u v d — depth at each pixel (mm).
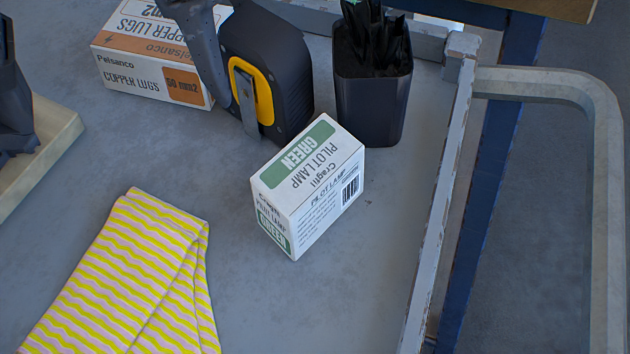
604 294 307
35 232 375
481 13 551
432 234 332
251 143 414
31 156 392
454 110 390
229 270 352
